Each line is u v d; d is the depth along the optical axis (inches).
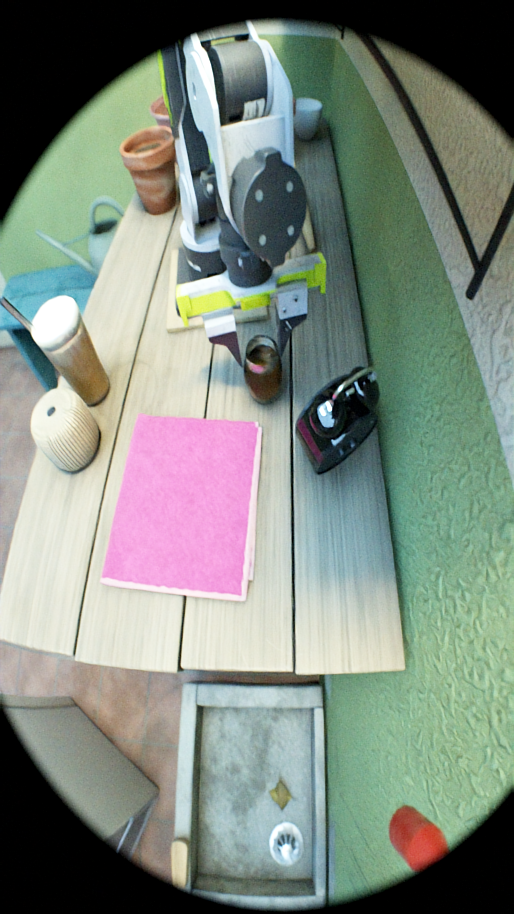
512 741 6.80
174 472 15.77
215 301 13.97
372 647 13.32
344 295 21.76
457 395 10.41
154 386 18.33
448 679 10.39
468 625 9.43
